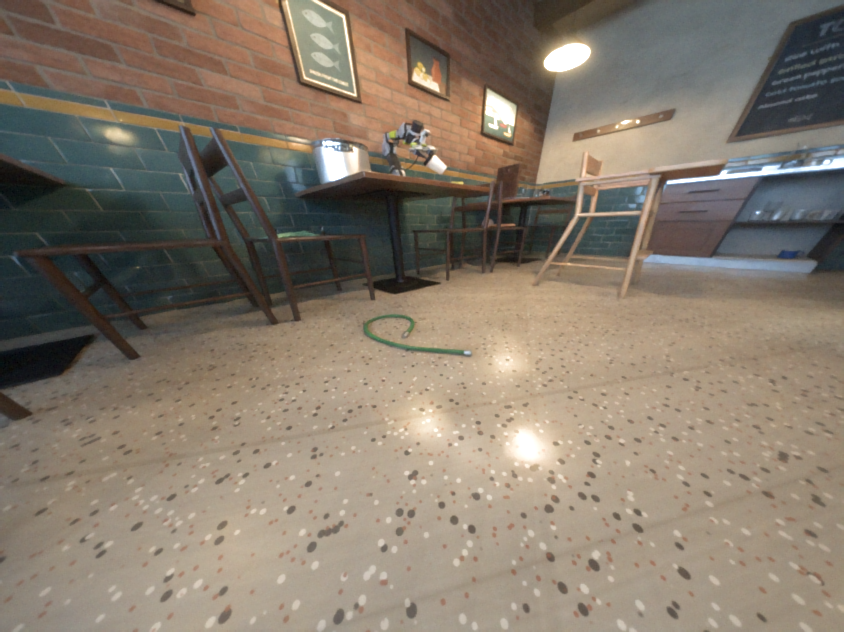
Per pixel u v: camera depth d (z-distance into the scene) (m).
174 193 1.084
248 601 0.269
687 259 2.161
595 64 2.271
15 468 0.426
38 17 0.757
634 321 0.987
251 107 1.139
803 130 1.701
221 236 0.805
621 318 1.020
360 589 0.276
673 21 1.889
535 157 2.818
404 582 0.280
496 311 1.132
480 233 2.687
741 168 1.952
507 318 1.046
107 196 0.969
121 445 0.468
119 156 0.952
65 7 0.778
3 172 0.684
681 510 0.344
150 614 0.261
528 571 0.287
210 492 0.381
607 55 2.197
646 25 1.984
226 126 1.109
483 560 0.297
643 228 1.126
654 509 0.345
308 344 0.854
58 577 0.290
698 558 0.295
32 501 0.373
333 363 0.732
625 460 0.417
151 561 0.303
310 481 0.394
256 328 1.000
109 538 0.326
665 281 1.610
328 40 1.219
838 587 0.269
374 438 0.471
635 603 0.261
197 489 0.385
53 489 0.390
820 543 0.306
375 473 0.404
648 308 1.128
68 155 0.879
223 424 0.512
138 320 0.996
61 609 0.266
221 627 0.251
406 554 0.304
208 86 1.032
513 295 1.375
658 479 0.385
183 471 0.415
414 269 2.241
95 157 0.917
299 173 1.363
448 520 0.338
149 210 1.055
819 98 1.622
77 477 0.408
